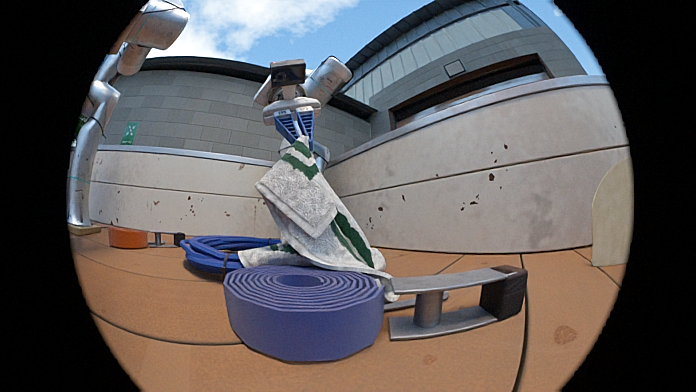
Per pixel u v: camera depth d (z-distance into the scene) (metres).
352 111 3.274
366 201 0.619
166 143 1.204
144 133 0.951
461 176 0.364
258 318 0.071
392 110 3.064
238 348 0.067
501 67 1.380
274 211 0.191
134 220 0.333
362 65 3.821
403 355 0.074
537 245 0.204
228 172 0.668
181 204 0.514
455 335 0.082
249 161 0.732
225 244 0.341
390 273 0.263
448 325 0.093
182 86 1.245
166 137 1.197
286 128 0.243
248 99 1.916
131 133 0.786
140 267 0.107
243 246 0.380
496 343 0.057
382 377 0.057
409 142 0.490
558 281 0.080
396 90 2.876
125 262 0.089
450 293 0.156
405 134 0.505
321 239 0.180
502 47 1.166
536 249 0.205
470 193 0.344
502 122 0.273
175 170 0.498
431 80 2.273
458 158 0.370
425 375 0.053
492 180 0.302
